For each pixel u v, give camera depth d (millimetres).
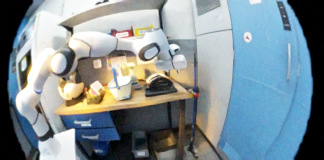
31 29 245
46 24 405
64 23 583
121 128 825
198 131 1413
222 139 813
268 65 347
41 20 310
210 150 1047
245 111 556
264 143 348
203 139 1247
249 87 514
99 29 899
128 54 1044
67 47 278
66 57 265
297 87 153
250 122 504
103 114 632
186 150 1120
